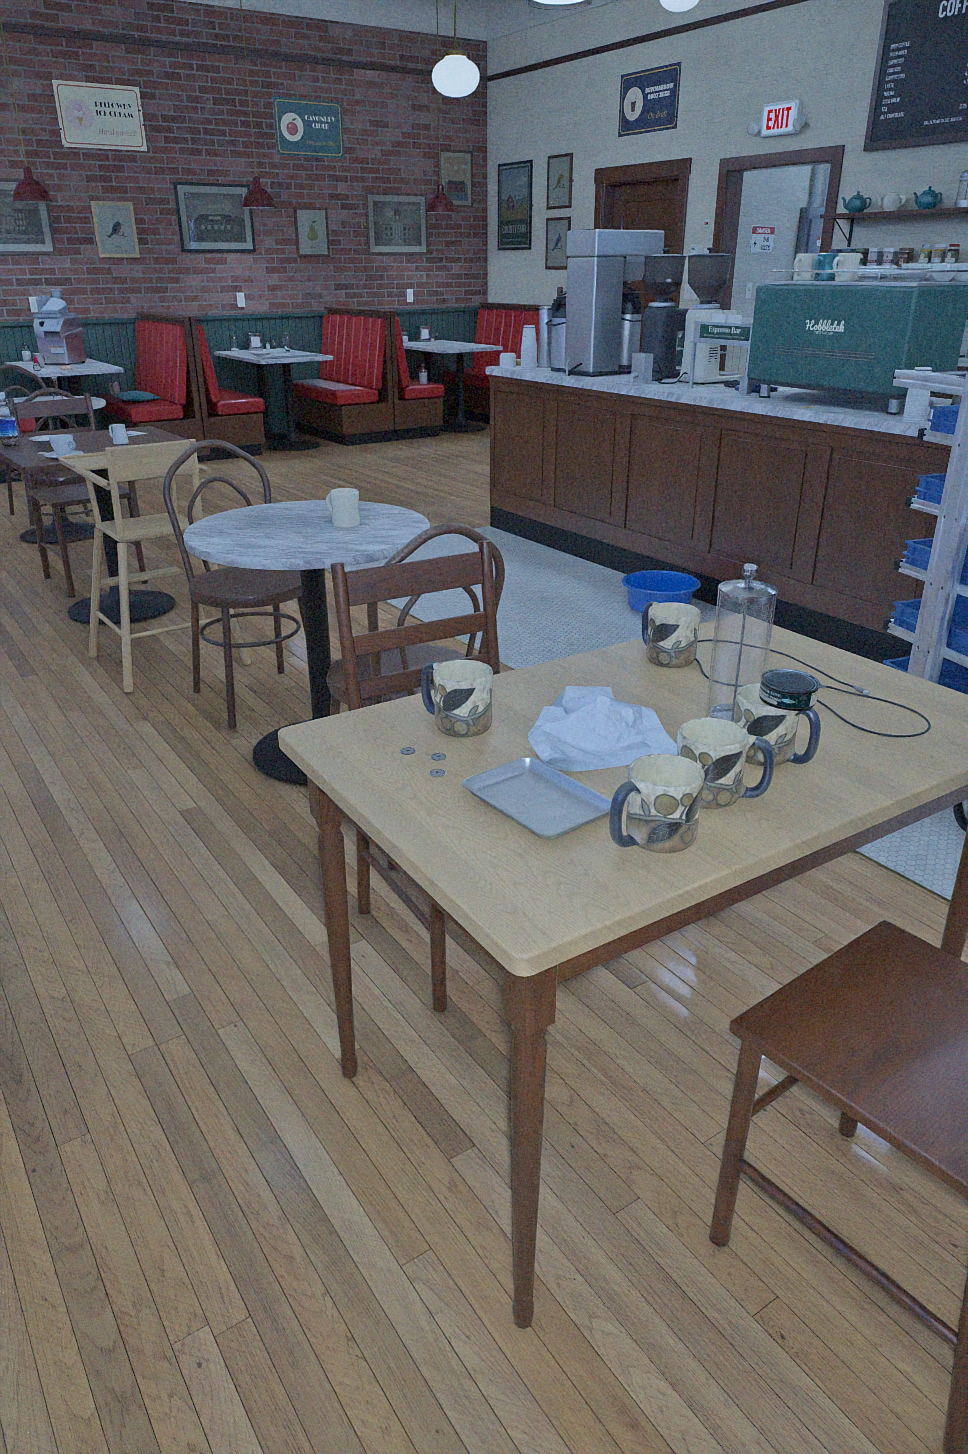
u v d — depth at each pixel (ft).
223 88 26.769
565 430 16.974
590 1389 4.581
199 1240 5.291
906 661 9.796
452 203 29.116
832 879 8.358
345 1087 6.268
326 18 27.529
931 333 11.953
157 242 27.219
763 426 13.429
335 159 29.067
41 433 15.694
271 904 8.067
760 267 26.417
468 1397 4.552
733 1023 4.644
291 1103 6.151
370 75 28.766
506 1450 4.348
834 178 21.808
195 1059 6.495
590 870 4.102
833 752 5.078
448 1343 4.780
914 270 11.838
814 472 12.924
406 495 22.324
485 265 32.980
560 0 16.959
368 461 26.199
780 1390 4.572
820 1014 4.681
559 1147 5.835
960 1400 4.161
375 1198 5.523
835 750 5.099
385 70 28.877
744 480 13.955
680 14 24.199
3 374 26.252
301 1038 6.667
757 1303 4.954
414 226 31.081
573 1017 6.840
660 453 15.207
